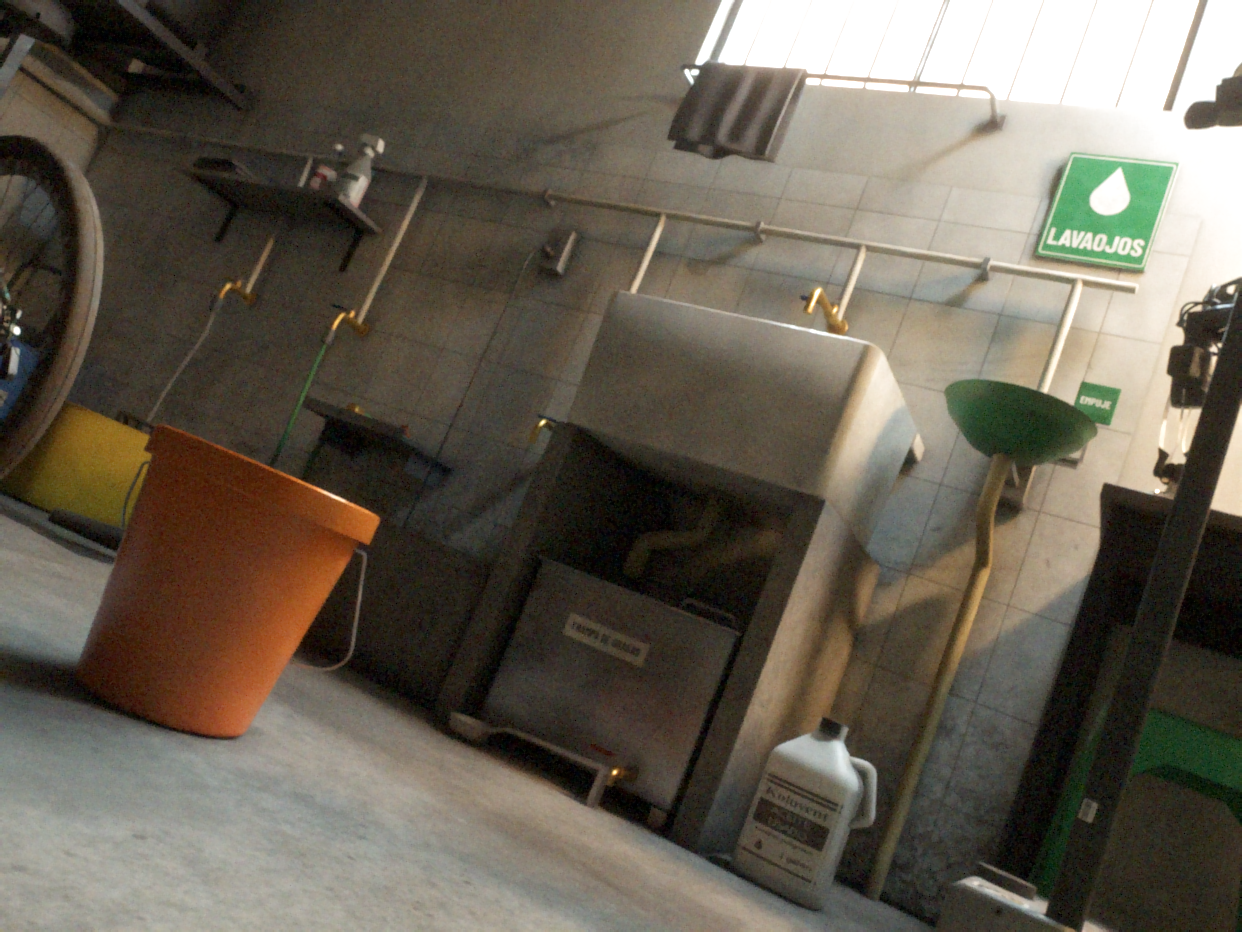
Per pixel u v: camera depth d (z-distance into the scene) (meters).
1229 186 2.079
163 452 1.033
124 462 2.592
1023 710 1.905
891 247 2.288
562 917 0.938
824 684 1.955
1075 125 2.263
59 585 1.587
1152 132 2.184
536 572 1.938
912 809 1.927
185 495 1.020
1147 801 1.783
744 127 2.451
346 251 3.098
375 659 2.019
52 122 3.701
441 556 2.033
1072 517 1.983
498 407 2.657
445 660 1.951
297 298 3.119
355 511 1.081
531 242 2.801
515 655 1.854
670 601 2.274
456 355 2.776
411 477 2.699
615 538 2.169
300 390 2.980
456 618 1.971
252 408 3.038
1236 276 2.015
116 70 3.856
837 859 1.542
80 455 2.503
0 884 0.556
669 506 2.350
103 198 3.737
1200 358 1.682
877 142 2.460
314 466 2.856
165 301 3.382
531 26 3.105
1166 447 1.963
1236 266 2.021
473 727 1.699
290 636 1.085
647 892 1.180
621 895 1.109
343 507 1.065
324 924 0.689
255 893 0.692
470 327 2.789
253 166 3.430
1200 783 1.635
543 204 2.830
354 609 2.081
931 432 2.156
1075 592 1.936
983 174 2.315
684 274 2.554
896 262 2.323
